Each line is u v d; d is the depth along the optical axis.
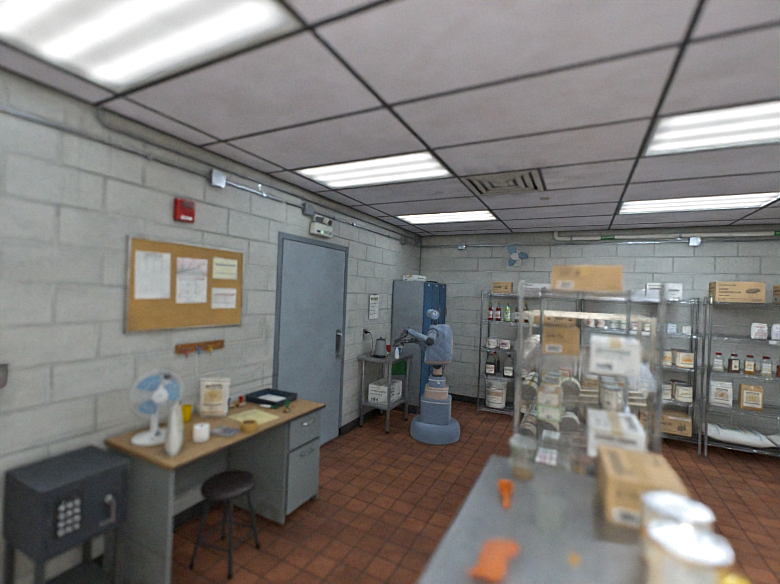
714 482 3.471
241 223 2.900
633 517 1.239
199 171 2.568
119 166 2.126
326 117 2.043
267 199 3.129
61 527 1.634
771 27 1.257
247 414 2.593
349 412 4.383
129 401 2.005
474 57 1.477
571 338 2.215
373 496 3.000
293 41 1.422
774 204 3.406
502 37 1.356
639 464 1.366
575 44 1.378
